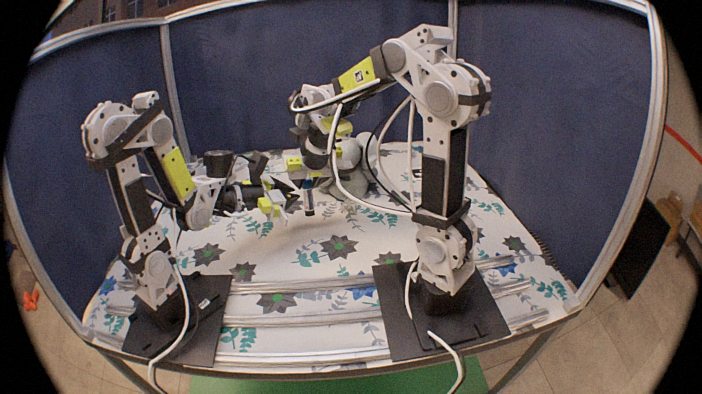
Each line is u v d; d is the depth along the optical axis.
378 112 1.174
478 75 0.317
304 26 0.957
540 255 0.637
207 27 0.893
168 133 0.382
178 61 0.947
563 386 0.936
